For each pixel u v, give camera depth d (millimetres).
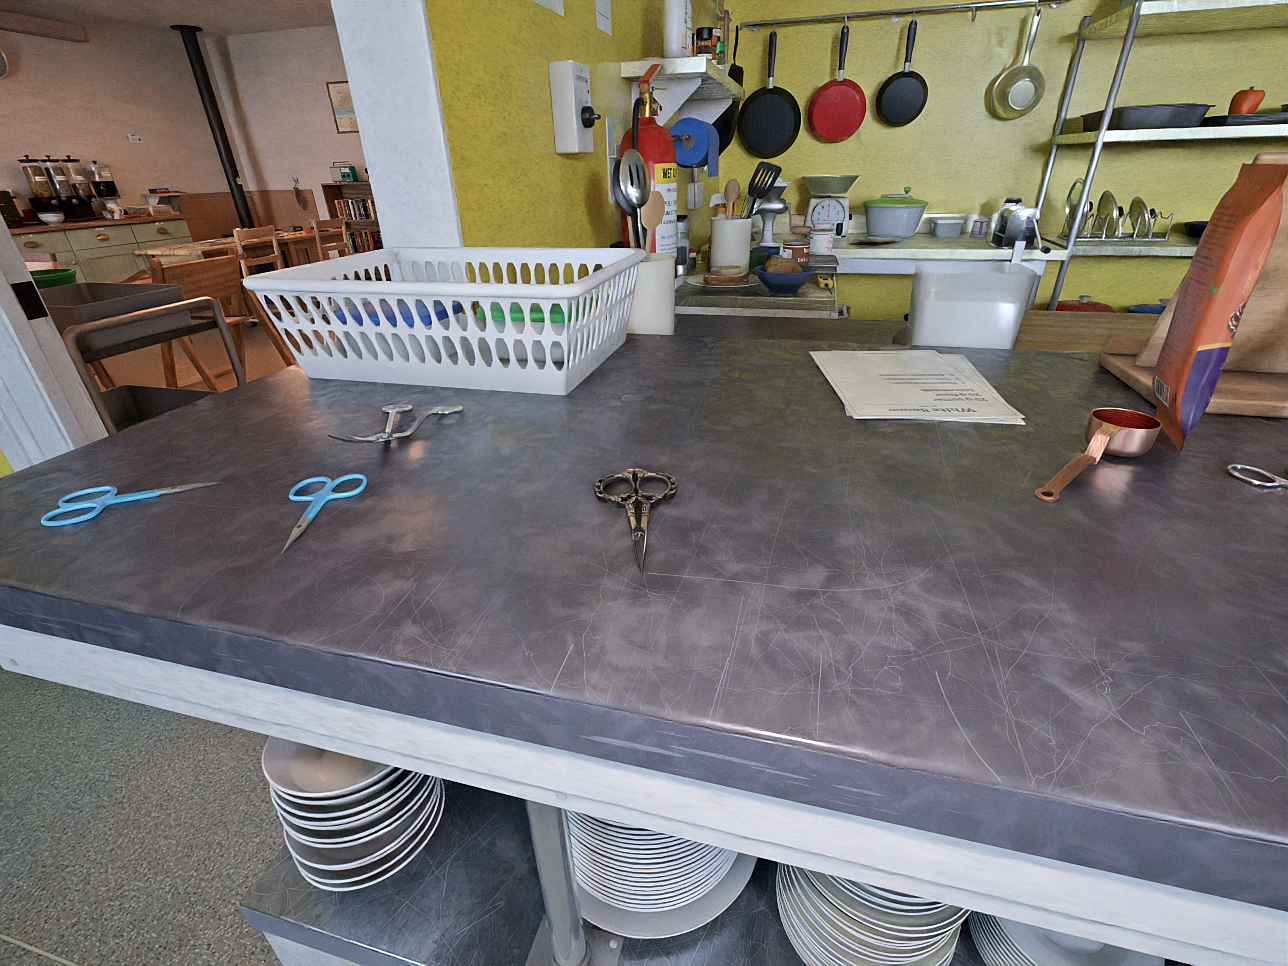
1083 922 282
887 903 480
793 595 319
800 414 546
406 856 669
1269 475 416
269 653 307
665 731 256
